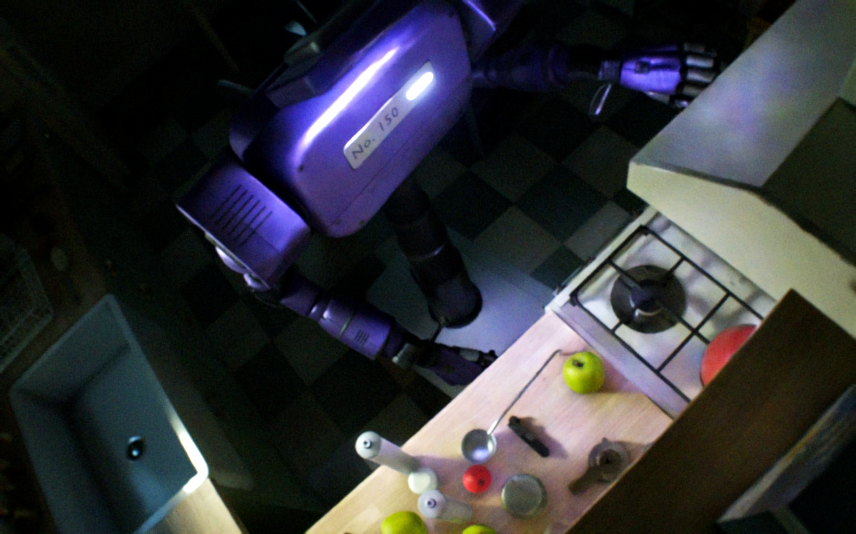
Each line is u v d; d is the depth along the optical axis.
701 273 1.343
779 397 0.449
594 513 0.446
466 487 1.216
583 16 3.046
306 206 1.088
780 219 0.505
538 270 2.441
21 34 3.052
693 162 0.594
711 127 0.619
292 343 2.552
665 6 2.956
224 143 3.228
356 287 2.604
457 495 1.246
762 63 0.652
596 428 1.243
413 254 1.688
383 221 2.729
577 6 3.091
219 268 2.833
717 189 0.556
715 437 0.449
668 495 0.439
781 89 0.598
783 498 0.267
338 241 2.737
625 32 2.929
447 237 1.700
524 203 2.600
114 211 2.675
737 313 1.306
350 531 1.260
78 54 3.393
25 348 1.728
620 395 1.262
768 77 0.626
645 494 0.443
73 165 2.601
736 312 1.308
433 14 1.070
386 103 1.093
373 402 2.347
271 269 1.009
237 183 0.999
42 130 2.472
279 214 1.009
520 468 1.242
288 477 2.030
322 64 0.775
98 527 1.560
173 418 1.499
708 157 0.586
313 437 2.336
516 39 2.460
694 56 1.282
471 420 1.314
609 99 2.753
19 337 1.672
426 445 1.312
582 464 1.216
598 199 2.524
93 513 1.591
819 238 0.480
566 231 2.491
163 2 3.568
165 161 3.289
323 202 1.104
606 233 2.444
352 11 0.827
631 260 1.428
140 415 1.789
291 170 1.001
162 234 3.031
